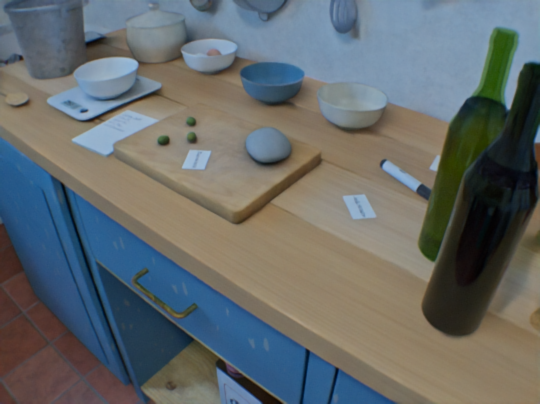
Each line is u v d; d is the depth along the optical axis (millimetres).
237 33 1162
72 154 773
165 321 1215
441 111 912
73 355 1418
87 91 880
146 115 898
